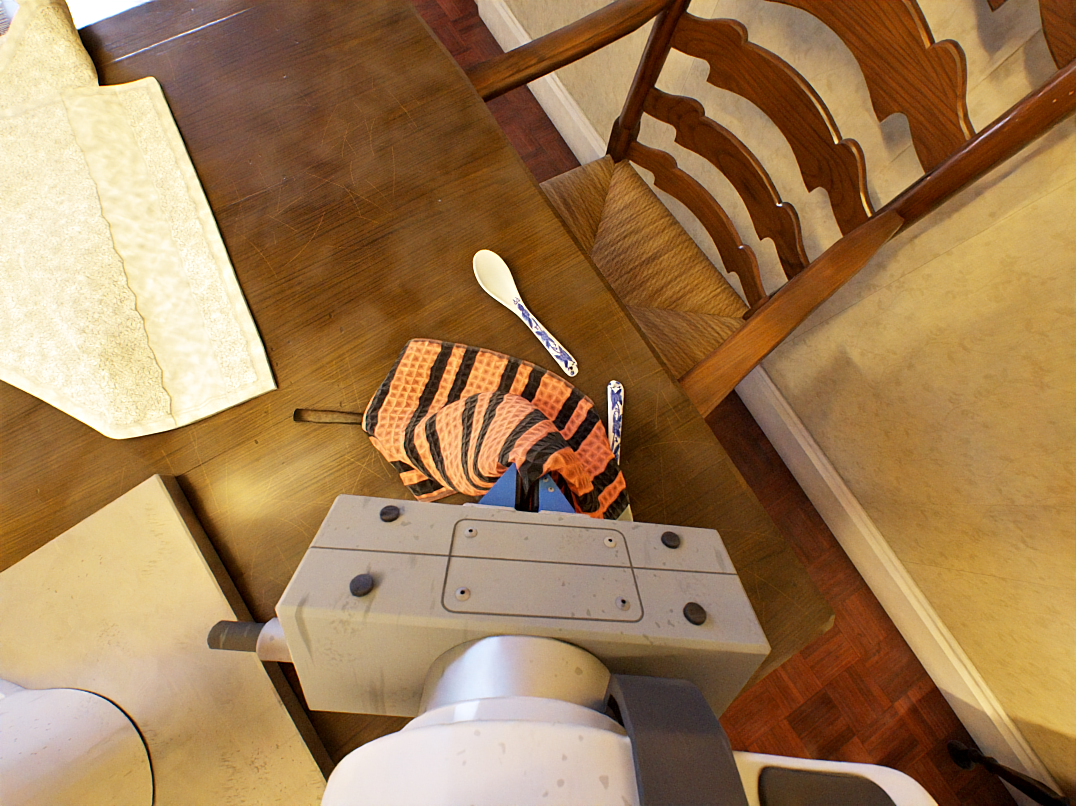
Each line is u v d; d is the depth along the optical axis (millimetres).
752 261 679
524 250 388
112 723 273
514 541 134
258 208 390
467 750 76
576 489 205
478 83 519
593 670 111
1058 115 344
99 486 331
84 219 363
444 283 378
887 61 431
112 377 324
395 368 346
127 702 283
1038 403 570
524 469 184
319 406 350
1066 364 525
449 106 422
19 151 380
